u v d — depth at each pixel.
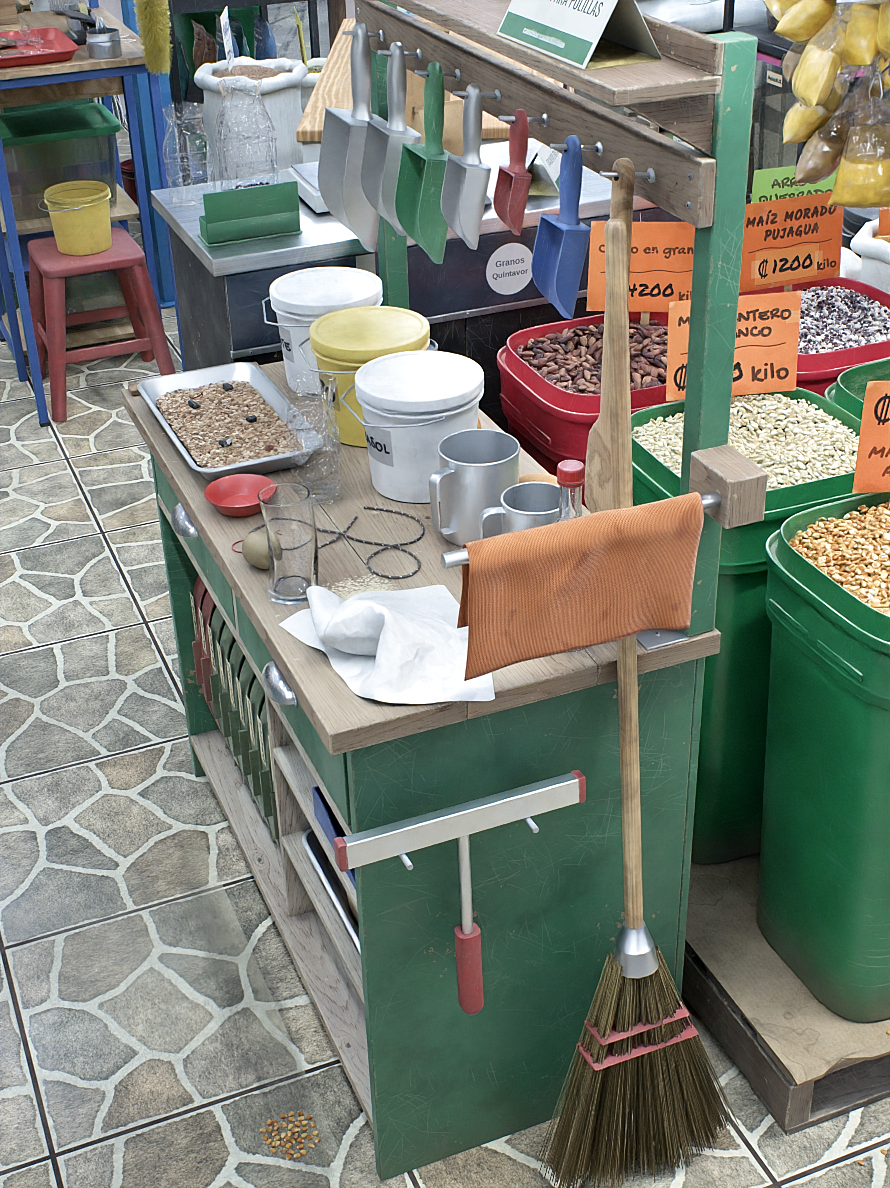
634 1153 2.136
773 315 2.352
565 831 1.971
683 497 1.690
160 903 2.646
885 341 2.601
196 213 2.810
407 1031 2.031
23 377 4.586
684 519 1.688
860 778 2.001
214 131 4.696
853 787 2.018
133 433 4.266
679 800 2.026
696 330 1.695
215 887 2.678
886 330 2.694
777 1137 2.200
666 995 2.026
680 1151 2.184
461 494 2.042
